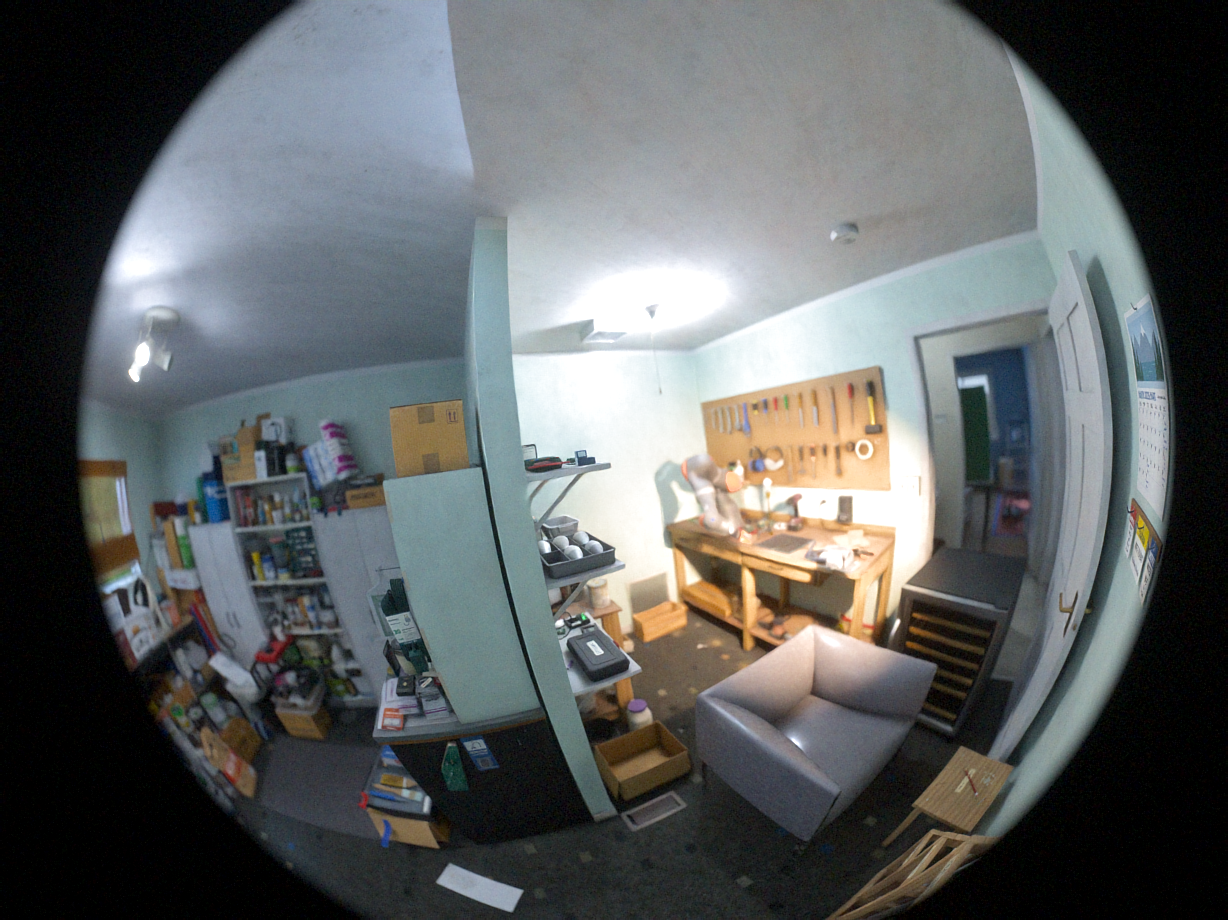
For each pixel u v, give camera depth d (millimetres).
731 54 346
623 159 707
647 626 2532
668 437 3001
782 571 1828
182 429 1014
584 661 1023
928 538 1378
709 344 2943
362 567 1607
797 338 2116
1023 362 2657
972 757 302
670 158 714
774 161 703
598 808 869
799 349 2118
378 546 1674
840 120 479
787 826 505
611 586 2682
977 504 3193
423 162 546
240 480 1216
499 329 872
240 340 867
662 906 323
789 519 2346
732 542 2198
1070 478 530
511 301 1537
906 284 1333
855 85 342
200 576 868
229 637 918
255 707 743
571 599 1037
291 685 983
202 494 1052
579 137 604
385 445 1989
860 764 595
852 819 516
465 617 798
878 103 370
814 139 579
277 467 1381
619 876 512
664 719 1585
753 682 1042
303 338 1182
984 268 874
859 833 417
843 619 1830
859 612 1366
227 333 748
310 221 539
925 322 1288
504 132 536
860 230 1027
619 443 2787
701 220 1044
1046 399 1206
